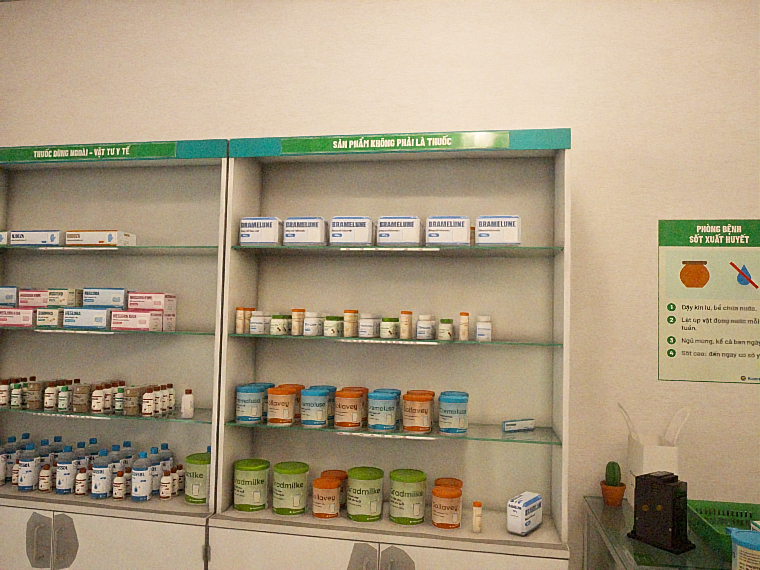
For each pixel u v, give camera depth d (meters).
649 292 2.114
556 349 2.030
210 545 1.969
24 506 2.098
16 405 2.226
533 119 2.219
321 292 2.295
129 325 2.156
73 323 2.199
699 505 1.779
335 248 2.020
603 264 2.147
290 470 2.017
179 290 2.401
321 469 2.258
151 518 2.010
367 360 2.249
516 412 2.142
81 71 2.575
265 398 2.178
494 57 2.257
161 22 2.518
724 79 2.106
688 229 2.099
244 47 2.443
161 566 1.996
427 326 1.970
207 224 2.395
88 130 2.553
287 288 2.321
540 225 2.162
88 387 2.198
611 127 2.167
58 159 2.209
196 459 2.136
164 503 2.117
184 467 2.357
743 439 2.033
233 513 2.032
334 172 2.312
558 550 1.773
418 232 1.993
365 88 2.341
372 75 2.339
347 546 1.888
